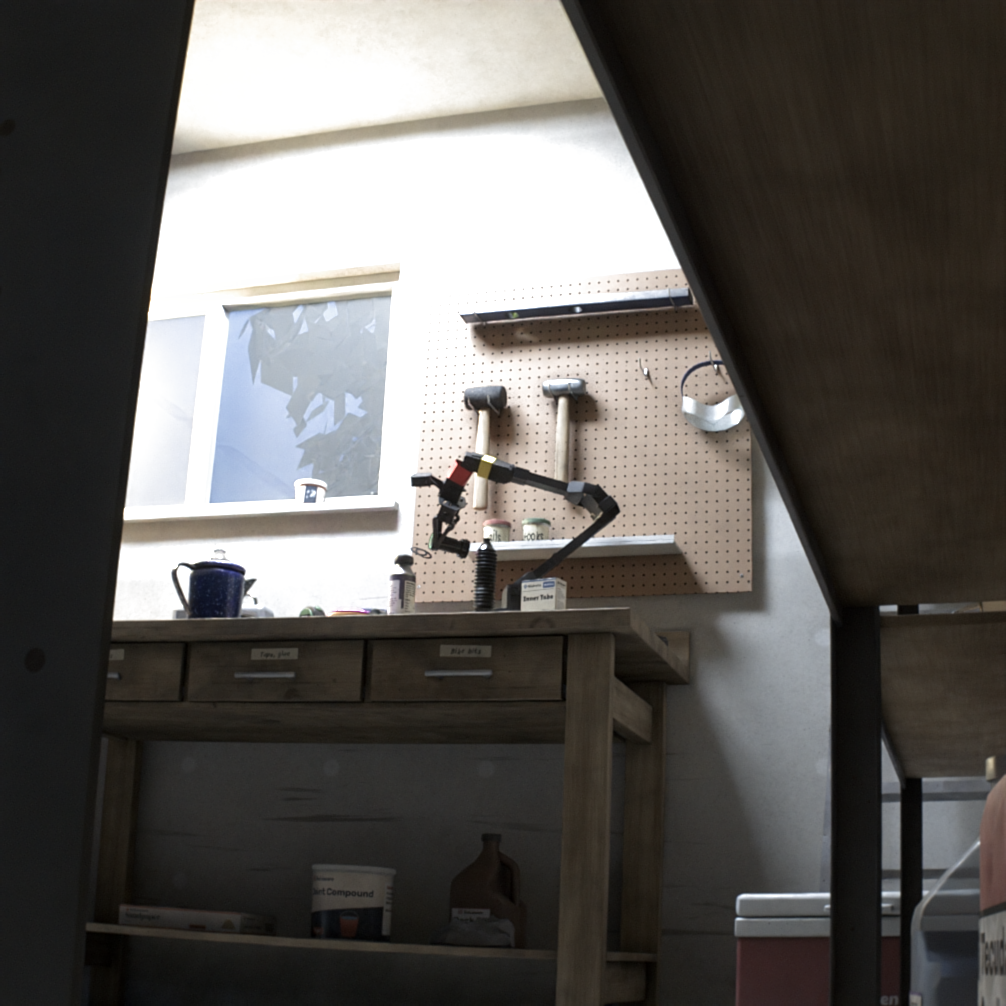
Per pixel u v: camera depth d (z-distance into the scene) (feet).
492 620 10.183
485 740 11.787
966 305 2.355
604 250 13.208
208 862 12.595
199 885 12.557
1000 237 2.127
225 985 12.226
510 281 13.385
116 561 0.486
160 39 0.543
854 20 1.647
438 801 12.179
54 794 0.464
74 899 0.451
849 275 2.278
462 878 11.085
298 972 12.083
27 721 0.474
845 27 1.662
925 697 5.721
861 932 4.065
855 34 1.674
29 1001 0.445
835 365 2.621
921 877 7.993
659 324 12.767
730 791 11.530
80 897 0.452
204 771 12.853
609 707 9.953
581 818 9.778
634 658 10.919
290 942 10.226
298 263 14.096
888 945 8.117
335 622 10.510
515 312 12.971
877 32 1.666
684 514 12.215
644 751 11.605
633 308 12.788
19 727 0.474
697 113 1.861
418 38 12.877
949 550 3.724
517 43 12.900
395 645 10.517
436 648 10.423
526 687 10.156
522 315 13.025
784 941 8.432
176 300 14.628
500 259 13.480
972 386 2.681
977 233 2.120
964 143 1.886
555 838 11.815
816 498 3.358
